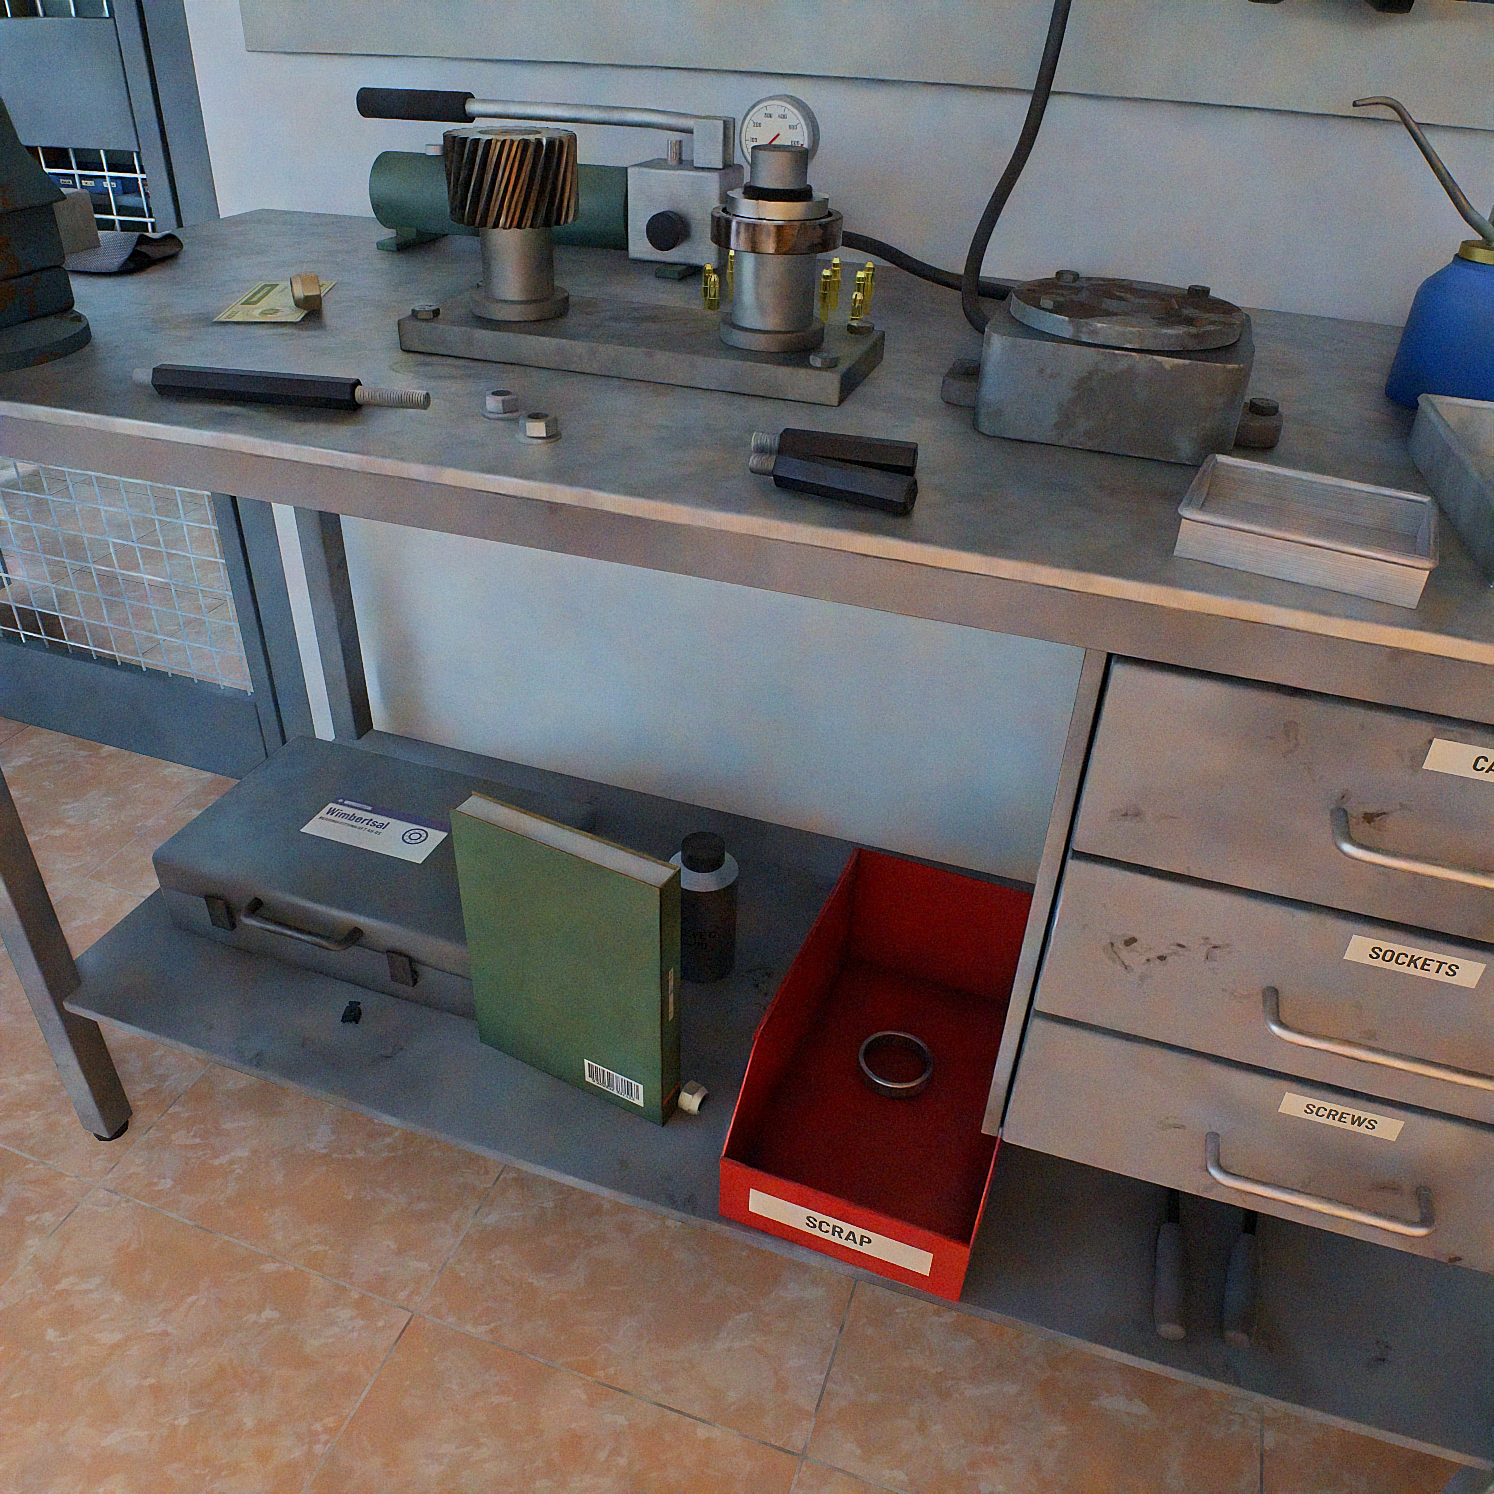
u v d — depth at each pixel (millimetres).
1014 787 1384
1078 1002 739
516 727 1595
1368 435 742
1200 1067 734
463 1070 1133
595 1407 1081
